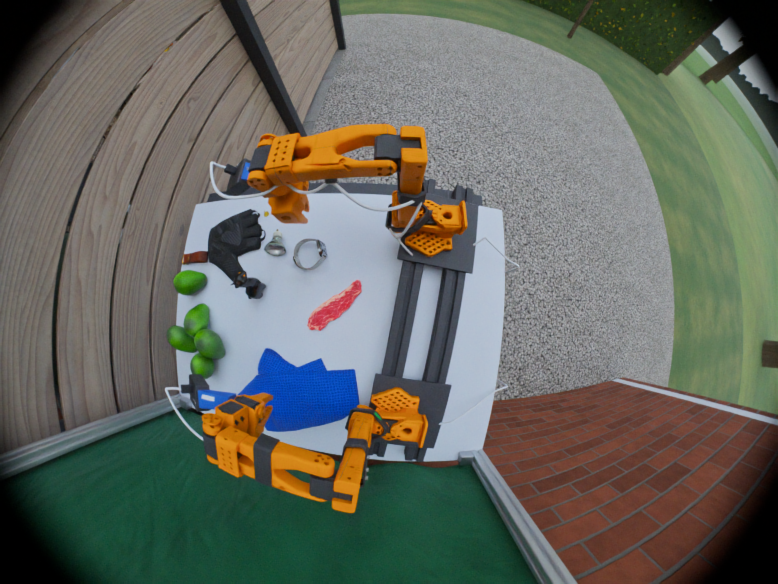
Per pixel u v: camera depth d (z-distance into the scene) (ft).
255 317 1.559
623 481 0.835
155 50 0.626
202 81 1.301
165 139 1.206
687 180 4.446
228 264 1.548
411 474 1.287
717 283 3.822
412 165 0.650
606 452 1.336
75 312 0.616
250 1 1.150
